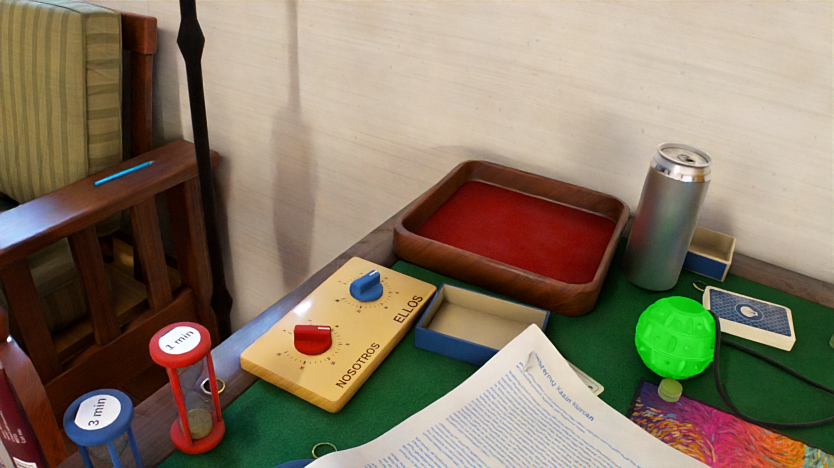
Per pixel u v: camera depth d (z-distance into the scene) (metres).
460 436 0.478
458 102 0.911
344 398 0.493
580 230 0.761
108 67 1.050
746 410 0.520
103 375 1.159
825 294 0.688
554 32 0.790
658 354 0.523
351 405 0.500
